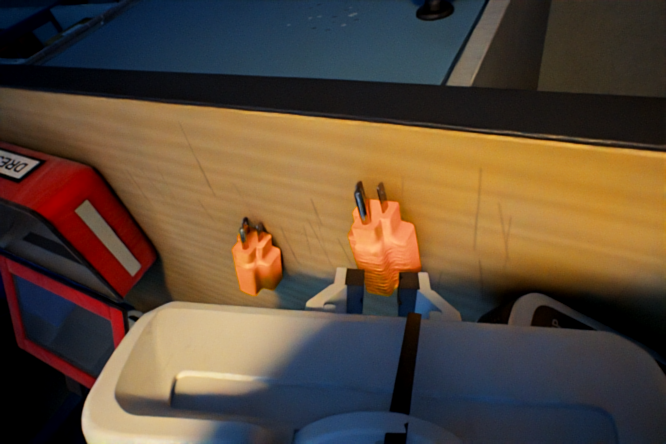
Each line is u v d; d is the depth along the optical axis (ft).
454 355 0.505
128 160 1.130
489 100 0.626
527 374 0.479
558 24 2.483
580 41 2.498
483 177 0.644
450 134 0.615
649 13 2.260
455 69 0.981
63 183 1.187
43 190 1.175
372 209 0.773
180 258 1.515
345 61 1.121
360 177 0.770
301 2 1.495
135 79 0.965
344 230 0.919
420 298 0.662
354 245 0.821
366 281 0.820
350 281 0.687
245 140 0.840
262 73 1.178
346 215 0.875
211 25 1.532
